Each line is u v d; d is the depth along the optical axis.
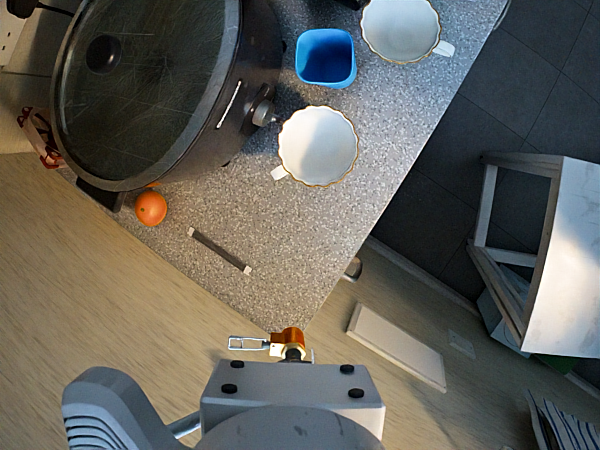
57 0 0.509
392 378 0.693
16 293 0.385
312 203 0.572
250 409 0.137
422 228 1.435
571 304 0.608
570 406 1.032
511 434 0.702
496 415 0.750
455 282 1.438
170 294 0.574
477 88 1.305
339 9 0.516
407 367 0.739
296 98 0.552
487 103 1.306
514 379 0.997
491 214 1.369
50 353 0.352
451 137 1.358
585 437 0.662
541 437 0.629
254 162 0.580
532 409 0.723
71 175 0.661
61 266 0.477
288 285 0.600
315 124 0.525
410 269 1.378
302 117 0.503
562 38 1.186
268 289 0.608
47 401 0.302
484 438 0.643
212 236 0.614
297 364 0.180
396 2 0.456
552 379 1.184
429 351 0.856
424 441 0.560
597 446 0.626
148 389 0.397
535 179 1.309
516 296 0.814
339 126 0.517
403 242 1.458
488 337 1.215
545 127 1.268
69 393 0.104
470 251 1.300
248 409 0.138
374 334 0.792
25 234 0.479
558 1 1.157
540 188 1.310
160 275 0.600
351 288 0.975
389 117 0.529
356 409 0.140
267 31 0.453
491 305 1.267
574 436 0.643
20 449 0.240
